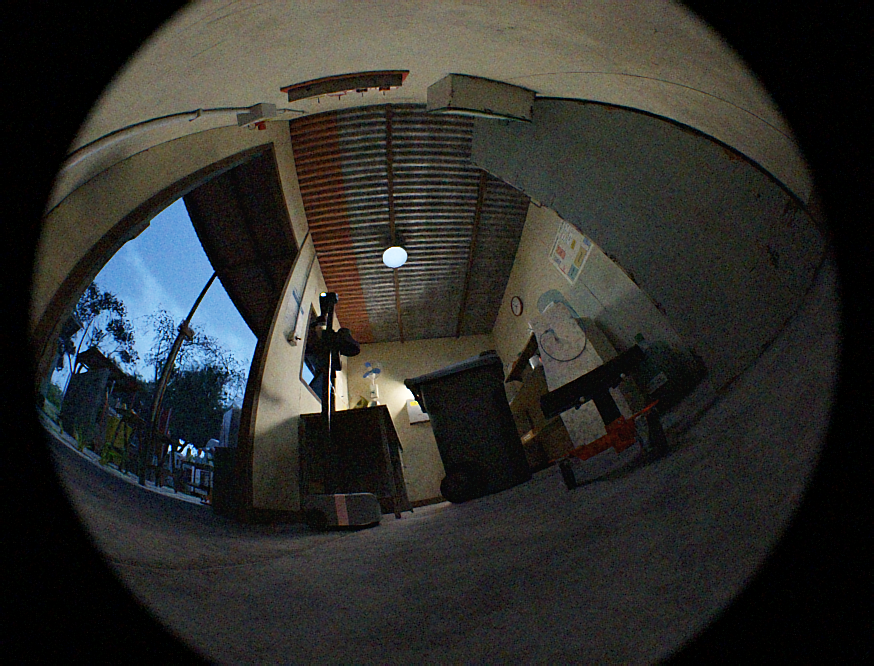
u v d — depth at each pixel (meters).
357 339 3.592
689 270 0.320
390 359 3.514
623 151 0.392
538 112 0.638
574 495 0.346
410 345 3.709
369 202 2.064
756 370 0.126
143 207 0.251
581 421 0.900
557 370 1.082
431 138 1.676
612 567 0.066
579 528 0.168
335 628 0.053
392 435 2.014
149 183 0.244
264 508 0.679
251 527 0.471
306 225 2.038
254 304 2.717
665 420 0.534
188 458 2.973
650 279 0.443
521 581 0.104
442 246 2.604
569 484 0.432
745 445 0.054
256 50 0.107
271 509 0.715
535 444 2.696
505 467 1.446
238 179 1.489
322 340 1.241
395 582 0.150
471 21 0.138
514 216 2.383
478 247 2.664
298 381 1.537
